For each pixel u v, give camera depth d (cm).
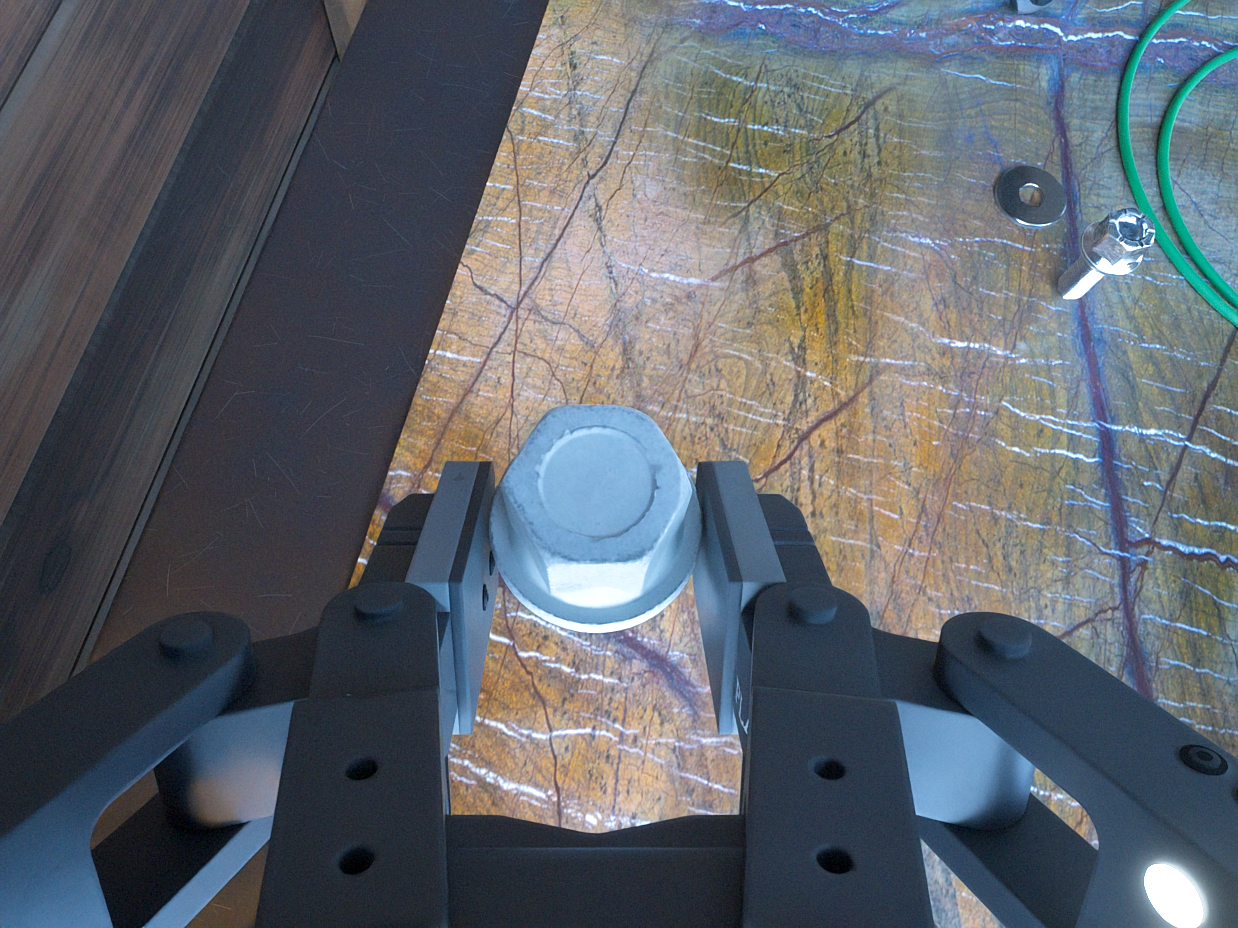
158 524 34.6
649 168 40.3
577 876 7.2
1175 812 7.6
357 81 41.2
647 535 11.5
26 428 46.3
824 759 7.5
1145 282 39.8
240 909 30.8
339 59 71.4
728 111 41.4
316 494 35.3
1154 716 8.7
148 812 10.2
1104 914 8.3
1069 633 34.9
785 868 6.5
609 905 6.9
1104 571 35.7
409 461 35.6
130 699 8.9
